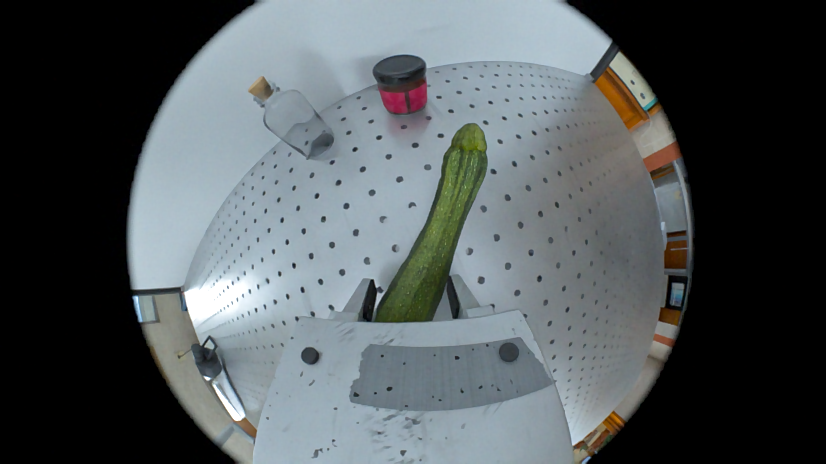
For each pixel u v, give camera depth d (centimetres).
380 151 13.8
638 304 8.5
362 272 13.3
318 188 14.3
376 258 13.3
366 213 13.6
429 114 13.7
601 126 11.1
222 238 16.1
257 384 14.4
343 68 10.7
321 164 14.4
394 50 10.5
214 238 16.6
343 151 14.3
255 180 15.6
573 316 11.0
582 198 11.6
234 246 15.5
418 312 9.3
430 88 13.9
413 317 9.1
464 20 6.8
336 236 13.7
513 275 12.1
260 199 15.2
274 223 14.7
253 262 14.8
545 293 11.6
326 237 13.8
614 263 10.4
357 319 7.3
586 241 11.5
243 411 12.8
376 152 13.9
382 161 13.8
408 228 13.2
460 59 13.2
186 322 35.8
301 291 13.9
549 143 12.3
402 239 13.2
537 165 12.3
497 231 12.5
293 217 14.4
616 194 10.7
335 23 5.0
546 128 12.4
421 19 6.7
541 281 11.7
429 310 9.5
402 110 12.9
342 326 5.0
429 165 13.5
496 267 12.3
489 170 12.8
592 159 11.5
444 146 13.3
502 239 12.4
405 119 13.9
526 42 8.5
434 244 10.0
